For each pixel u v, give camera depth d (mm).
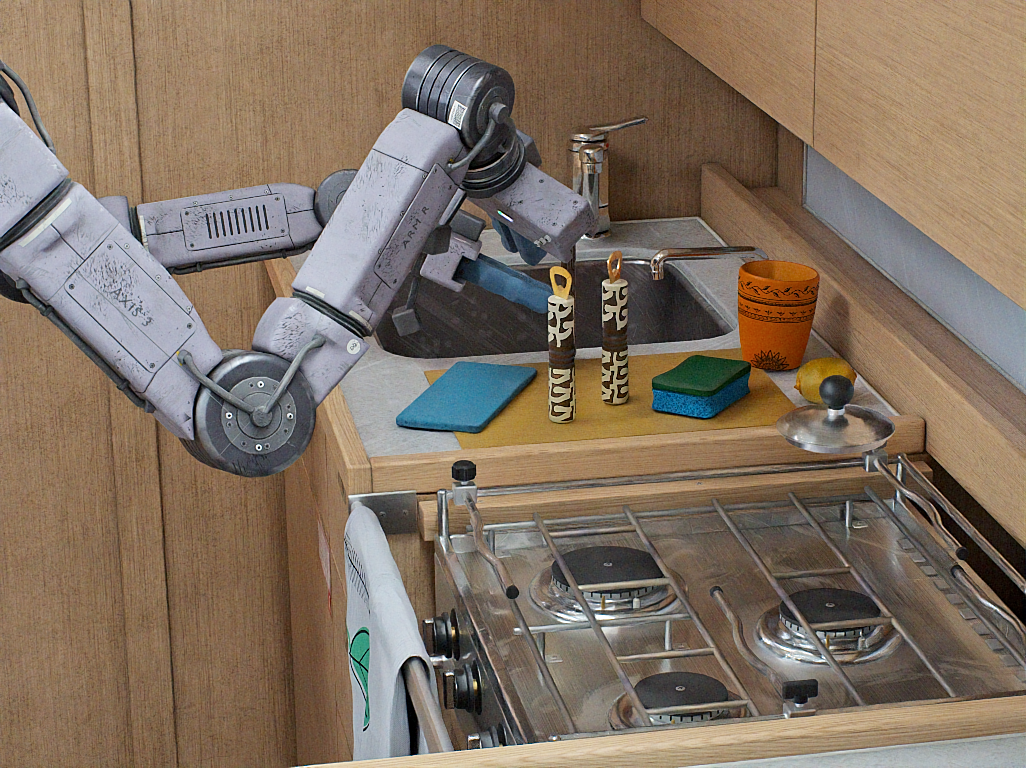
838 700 1944
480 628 2038
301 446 2000
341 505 2470
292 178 3002
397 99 2995
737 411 2423
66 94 2924
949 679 1977
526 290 2479
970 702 1782
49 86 2917
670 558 2215
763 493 2300
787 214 2989
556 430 2380
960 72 1976
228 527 3123
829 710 1799
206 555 3129
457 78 2043
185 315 1968
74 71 2917
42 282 1927
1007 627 2040
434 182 2046
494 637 2063
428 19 2973
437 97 2048
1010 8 1865
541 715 1926
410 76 2061
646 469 2303
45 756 3174
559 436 2364
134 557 3104
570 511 2271
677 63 3045
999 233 1920
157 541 3103
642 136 3065
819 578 2169
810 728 1749
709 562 2205
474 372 2519
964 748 1760
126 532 3092
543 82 3022
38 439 3045
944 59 2009
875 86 2181
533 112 3031
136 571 3110
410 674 1926
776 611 2080
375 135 3004
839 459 2279
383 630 2007
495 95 2054
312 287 2020
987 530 2386
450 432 2387
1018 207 1878
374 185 2037
